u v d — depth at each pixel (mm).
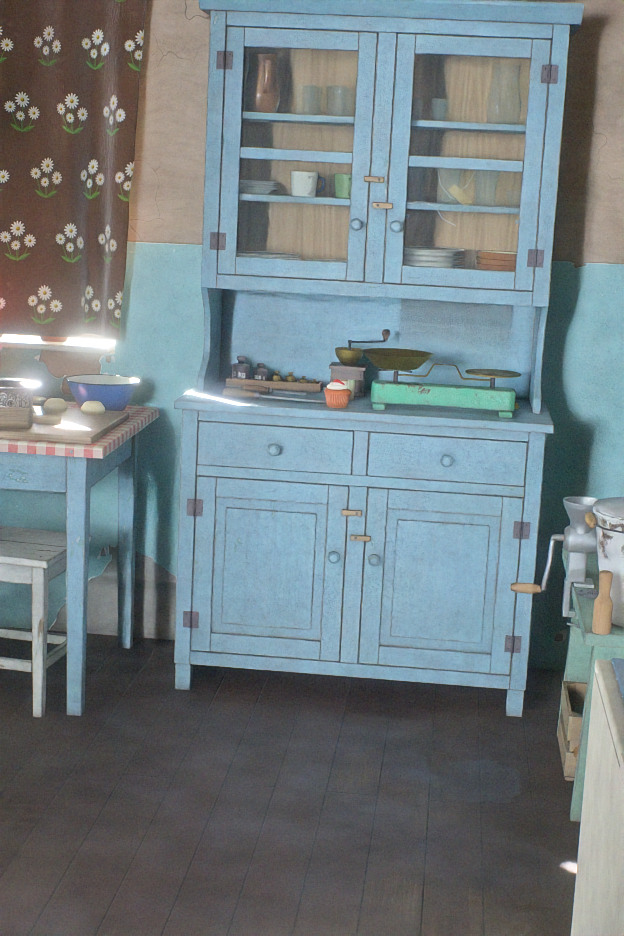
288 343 4571
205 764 3795
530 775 3829
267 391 4339
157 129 4510
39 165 4508
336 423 4147
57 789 3597
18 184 4500
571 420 4543
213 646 4298
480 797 3675
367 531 4193
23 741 3886
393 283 4254
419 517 4180
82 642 4051
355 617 4241
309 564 4230
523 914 3092
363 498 4177
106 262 4575
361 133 4166
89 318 4655
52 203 4501
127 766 3757
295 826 3458
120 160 4463
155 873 3191
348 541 4204
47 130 4487
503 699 4390
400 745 3989
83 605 4032
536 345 4307
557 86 4092
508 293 4205
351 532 4198
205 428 4185
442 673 4246
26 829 3372
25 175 4505
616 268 4448
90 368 4662
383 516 4181
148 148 4523
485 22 4081
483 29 4085
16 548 4074
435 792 3692
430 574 4201
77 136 4476
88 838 3342
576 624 3781
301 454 4172
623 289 4458
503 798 3676
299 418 4154
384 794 3664
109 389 4395
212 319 4410
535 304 4203
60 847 3291
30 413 3985
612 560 3380
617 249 4441
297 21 4129
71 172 4483
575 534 3711
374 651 4253
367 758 3888
